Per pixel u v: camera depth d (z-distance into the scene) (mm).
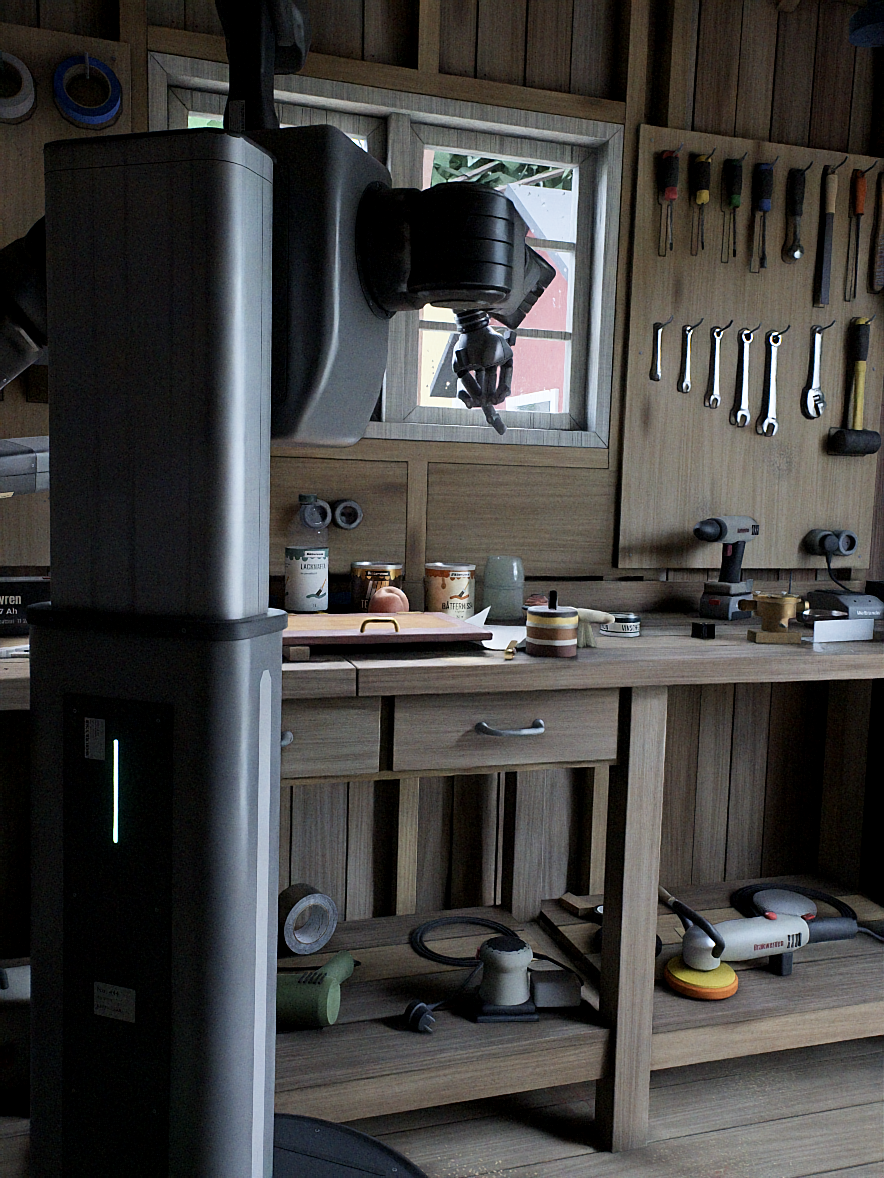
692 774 2506
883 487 2590
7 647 1544
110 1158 976
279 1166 1343
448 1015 1805
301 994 1727
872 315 2454
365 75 2048
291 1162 1352
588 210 2280
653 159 2241
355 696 1571
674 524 2351
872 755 2520
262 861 966
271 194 940
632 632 1931
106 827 947
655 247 2264
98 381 931
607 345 2270
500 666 1597
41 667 960
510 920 2202
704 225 2295
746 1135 1860
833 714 2498
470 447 2196
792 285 2379
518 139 2214
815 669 1779
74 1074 983
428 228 1005
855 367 2426
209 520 907
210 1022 934
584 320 2305
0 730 2011
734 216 2280
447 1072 1697
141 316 910
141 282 907
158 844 929
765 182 2294
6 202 1864
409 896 2261
